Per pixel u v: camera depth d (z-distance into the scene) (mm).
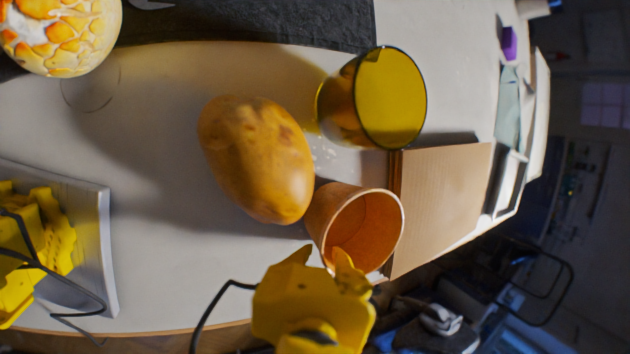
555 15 1163
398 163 219
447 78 240
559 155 1468
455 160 252
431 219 264
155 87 128
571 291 1427
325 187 198
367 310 77
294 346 52
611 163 947
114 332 159
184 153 151
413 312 1033
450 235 306
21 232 59
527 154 528
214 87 146
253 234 195
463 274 2056
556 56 1368
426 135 250
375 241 203
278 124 114
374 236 207
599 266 1088
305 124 184
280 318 84
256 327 87
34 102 82
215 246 183
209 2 118
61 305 114
